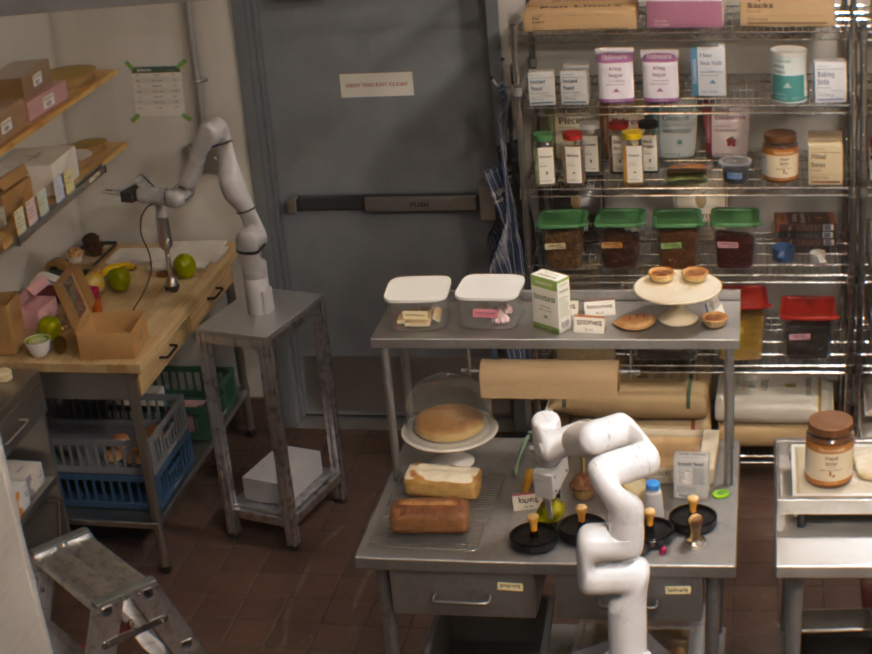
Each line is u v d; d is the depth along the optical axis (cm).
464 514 405.1
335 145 634.4
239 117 626.0
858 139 580.0
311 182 643.0
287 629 532.1
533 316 420.8
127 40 621.5
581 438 360.4
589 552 356.6
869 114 575.2
